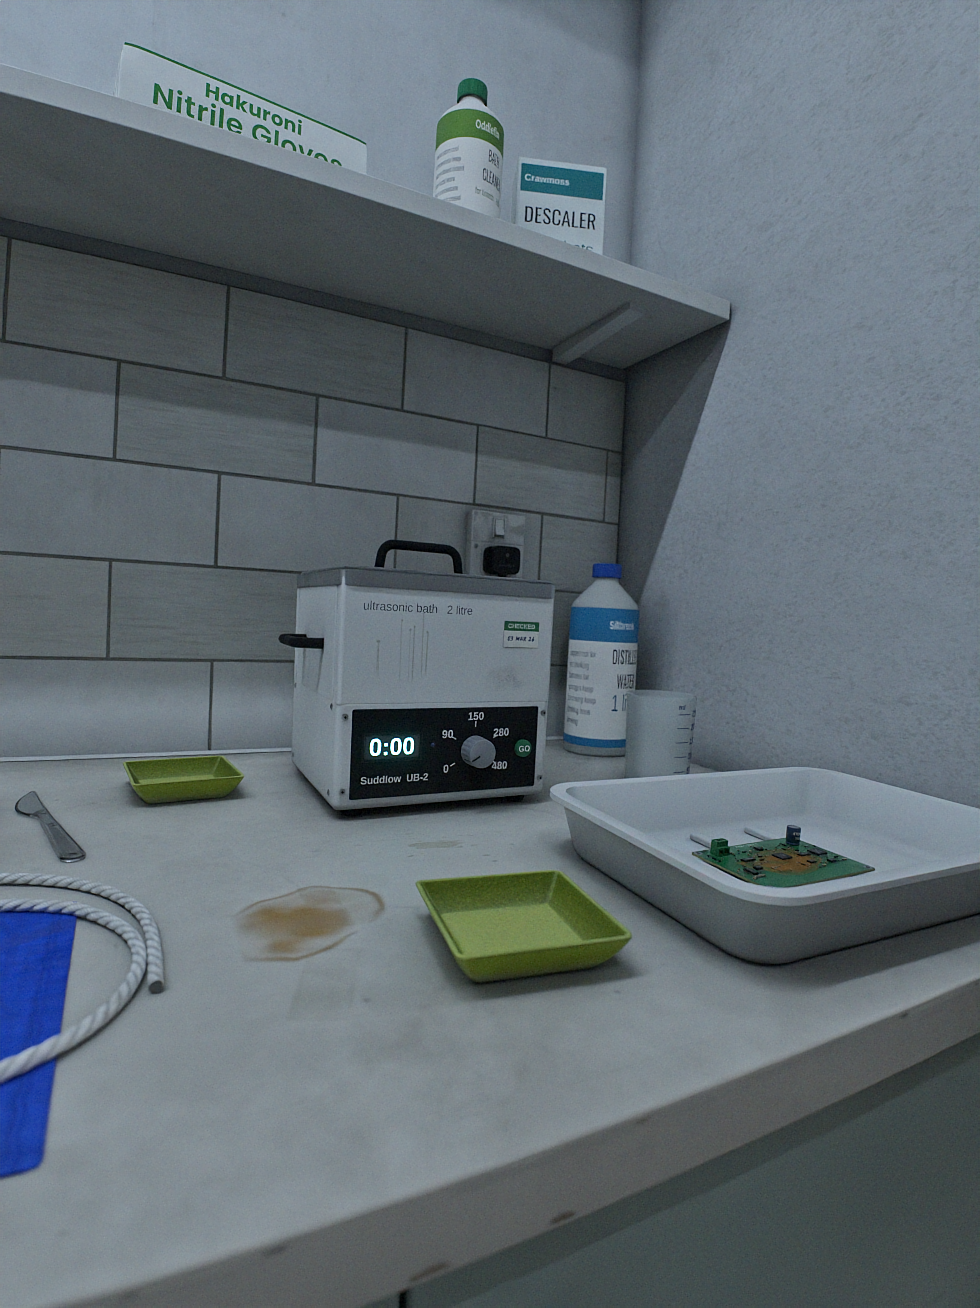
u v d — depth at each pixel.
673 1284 0.268
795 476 0.694
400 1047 0.254
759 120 0.738
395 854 0.459
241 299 0.711
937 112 0.560
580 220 0.768
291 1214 0.178
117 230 0.635
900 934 0.368
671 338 0.833
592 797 0.496
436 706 0.552
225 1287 0.165
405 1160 0.199
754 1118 0.253
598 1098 0.231
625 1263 0.255
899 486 0.594
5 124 0.484
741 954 0.328
